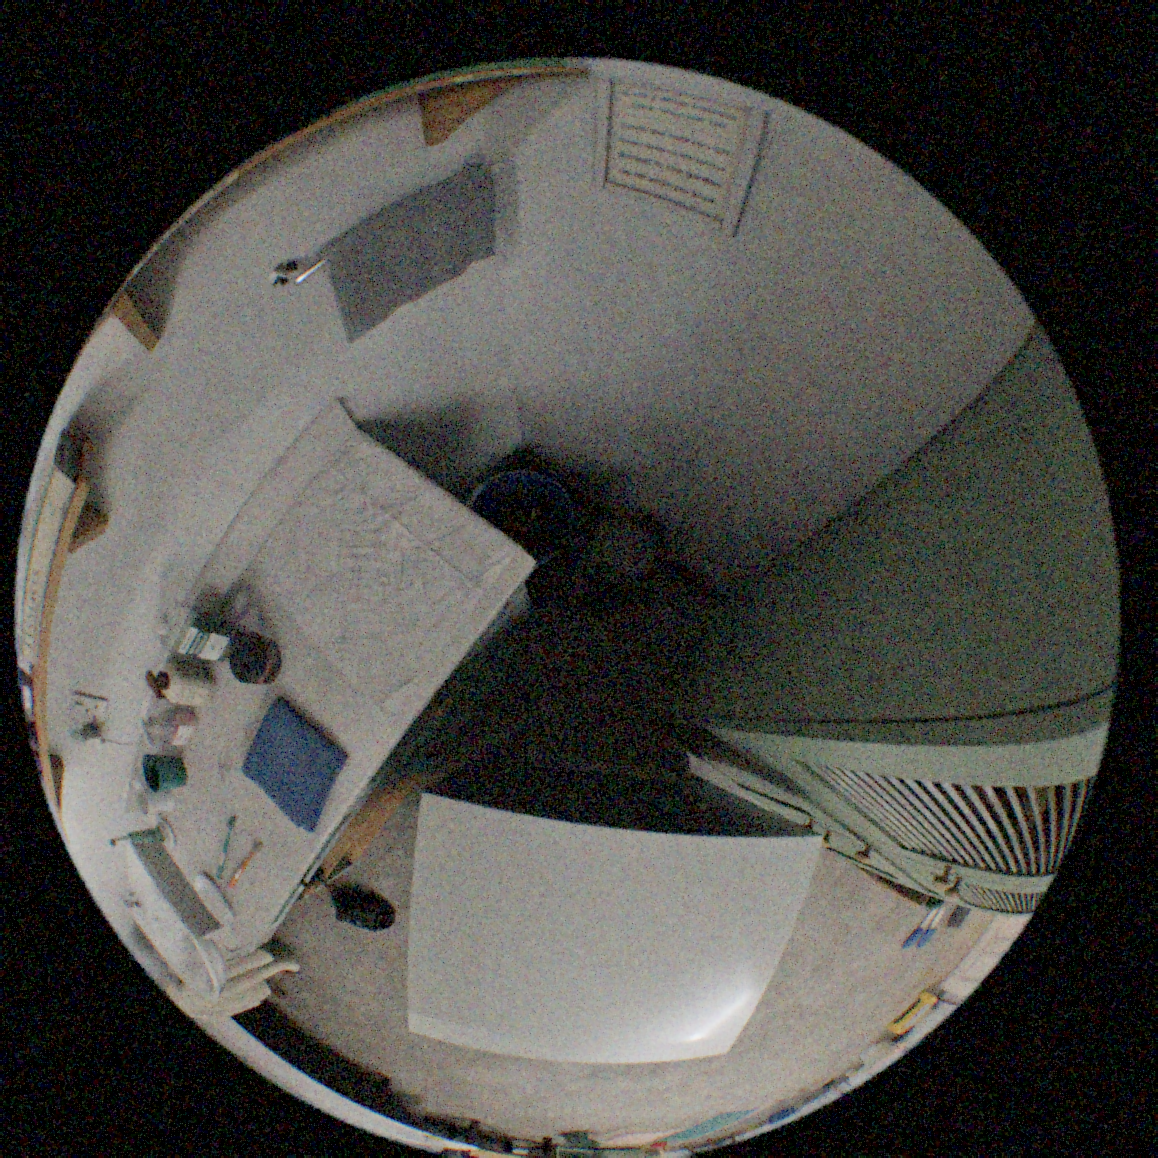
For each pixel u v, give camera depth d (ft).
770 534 3.082
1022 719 0.394
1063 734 0.243
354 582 2.162
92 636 1.135
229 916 1.715
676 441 2.950
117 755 1.520
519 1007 1.660
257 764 1.883
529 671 4.706
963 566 0.827
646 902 1.803
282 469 2.001
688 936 1.759
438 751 3.823
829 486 2.232
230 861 1.832
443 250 1.562
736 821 2.218
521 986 1.694
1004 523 0.663
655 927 1.773
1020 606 0.515
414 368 2.490
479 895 1.804
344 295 1.353
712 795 3.094
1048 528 0.439
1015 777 0.419
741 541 3.454
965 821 0.797
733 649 2.832
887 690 0.941
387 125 0.647
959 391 1.042
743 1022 1.597
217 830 1.869
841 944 3.968
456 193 1.259
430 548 2.196
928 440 1.409
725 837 1.864
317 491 2.261
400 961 3.989
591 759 4.542
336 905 3.872
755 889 1.804
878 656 1.087
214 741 1.982
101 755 1.319
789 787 2.160
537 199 1.572
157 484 1.282
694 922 1.775
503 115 0.903
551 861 1.844
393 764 2.555
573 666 4.716
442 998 1.656
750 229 1.161
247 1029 1.929
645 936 1.763
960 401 1.076
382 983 3.887
